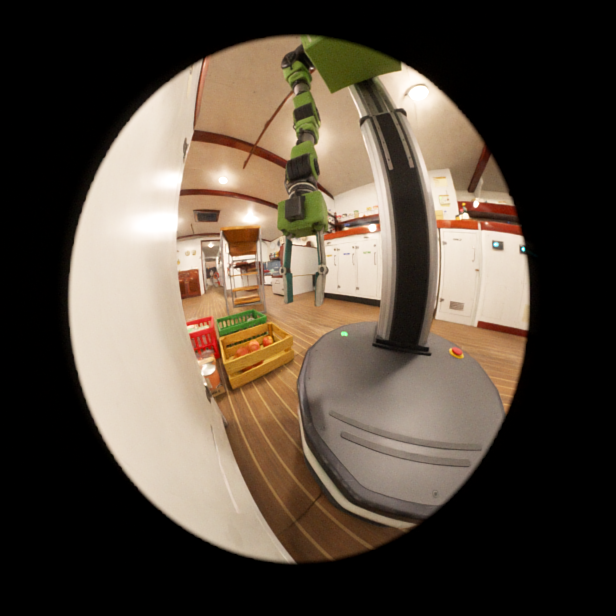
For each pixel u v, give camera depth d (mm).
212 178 1289
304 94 152
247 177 1533
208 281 10602
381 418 120
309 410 159
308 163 179
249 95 346
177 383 101
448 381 113
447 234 617
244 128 684
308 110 178
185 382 128
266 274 4745
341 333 386
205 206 1962
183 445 50
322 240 214
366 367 230
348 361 260
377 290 1386
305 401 176
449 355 165
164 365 84
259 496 111
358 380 202
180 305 204
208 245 4857
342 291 1802
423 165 131
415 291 219
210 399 231
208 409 184
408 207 188
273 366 580
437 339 238
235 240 1615
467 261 495
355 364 246
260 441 260
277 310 1598
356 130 712
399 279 241
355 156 1093
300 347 789
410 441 71
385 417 119
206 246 4914
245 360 478
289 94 379
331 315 1310
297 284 2579
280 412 369
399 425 99
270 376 550
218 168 1144
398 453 66
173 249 173
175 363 115
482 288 384
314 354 301
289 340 632
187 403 105
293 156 204
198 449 69
